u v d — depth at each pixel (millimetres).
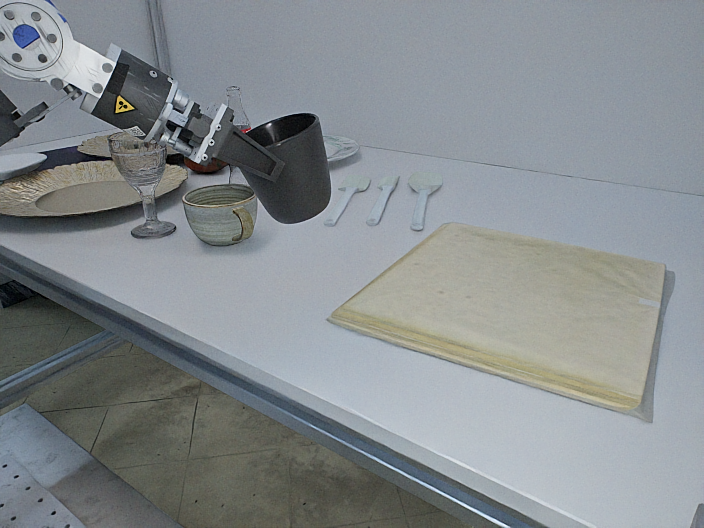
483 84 1029
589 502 341
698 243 707
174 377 1746
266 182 468
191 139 379
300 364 479
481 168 1054
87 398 1657
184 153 396
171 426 1539
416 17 1060
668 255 675
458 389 444
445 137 1115
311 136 461
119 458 1431
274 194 475
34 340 1958
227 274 646
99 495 743
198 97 1520
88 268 668
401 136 1176
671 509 335
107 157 1058
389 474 438
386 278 593
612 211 822
